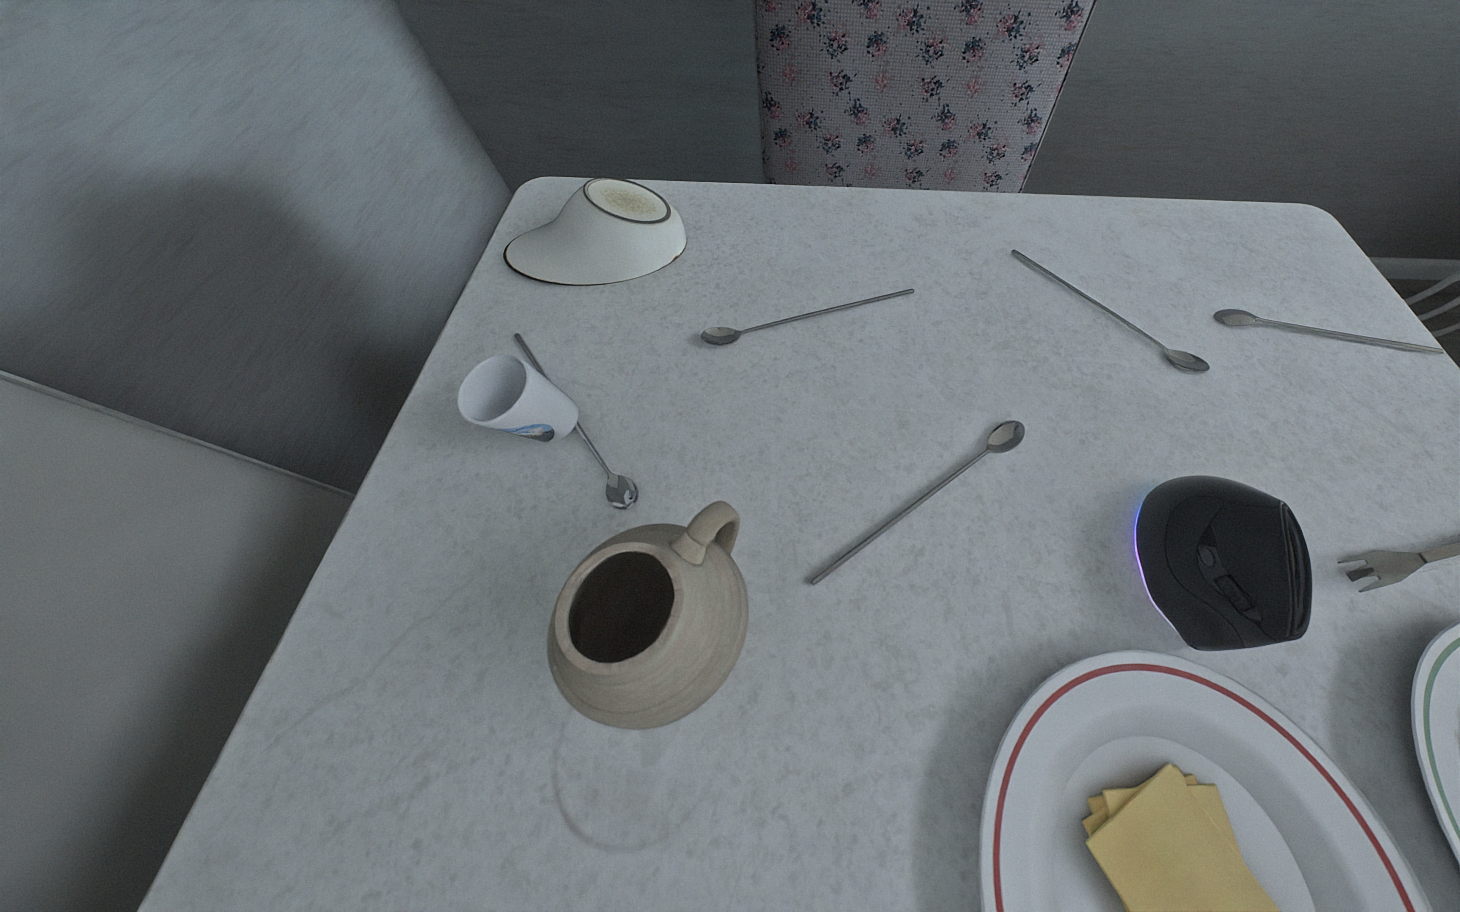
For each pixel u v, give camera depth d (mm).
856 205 493
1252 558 262
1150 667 267
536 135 993
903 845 240
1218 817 239
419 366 861
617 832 238
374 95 761
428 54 863
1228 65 1037
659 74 891
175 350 528
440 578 295
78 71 454
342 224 714
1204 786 246
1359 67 1040
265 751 249
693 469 338
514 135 993
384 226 784
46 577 347
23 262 425
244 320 592
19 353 424
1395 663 291
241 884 223
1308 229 502
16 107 419
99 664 370
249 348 598
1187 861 228
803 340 401
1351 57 1024
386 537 306
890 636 288
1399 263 1521
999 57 705
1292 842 240
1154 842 231
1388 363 413
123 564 383
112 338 480
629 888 228
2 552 330
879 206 494
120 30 481
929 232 476
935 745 261
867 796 249
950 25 676
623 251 407
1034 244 473
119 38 481
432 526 311
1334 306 446
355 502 317
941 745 261
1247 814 247
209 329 558
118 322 484
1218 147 1199
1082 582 309
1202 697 261
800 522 321
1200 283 454
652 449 345
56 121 442
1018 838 228
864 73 725
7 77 414
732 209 482
